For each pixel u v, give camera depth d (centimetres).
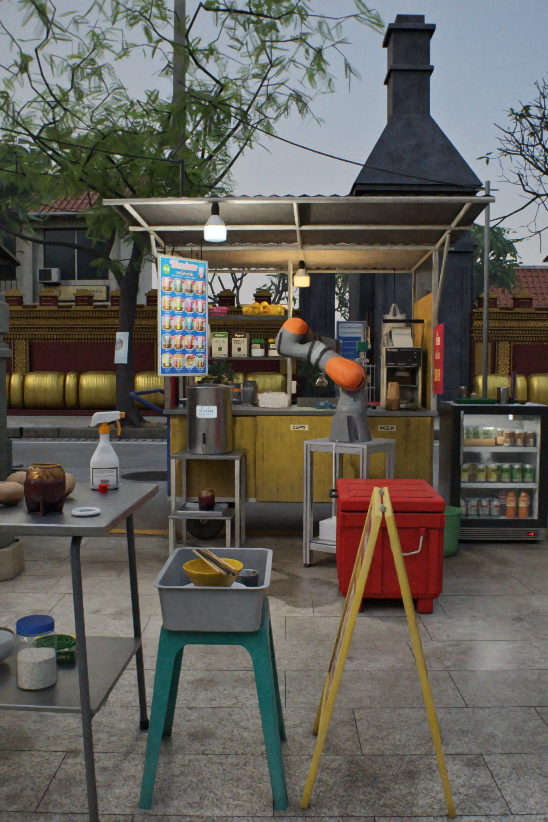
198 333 438.3
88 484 222.4
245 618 182.0
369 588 332.2
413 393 503.4
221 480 465.5
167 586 180.7
